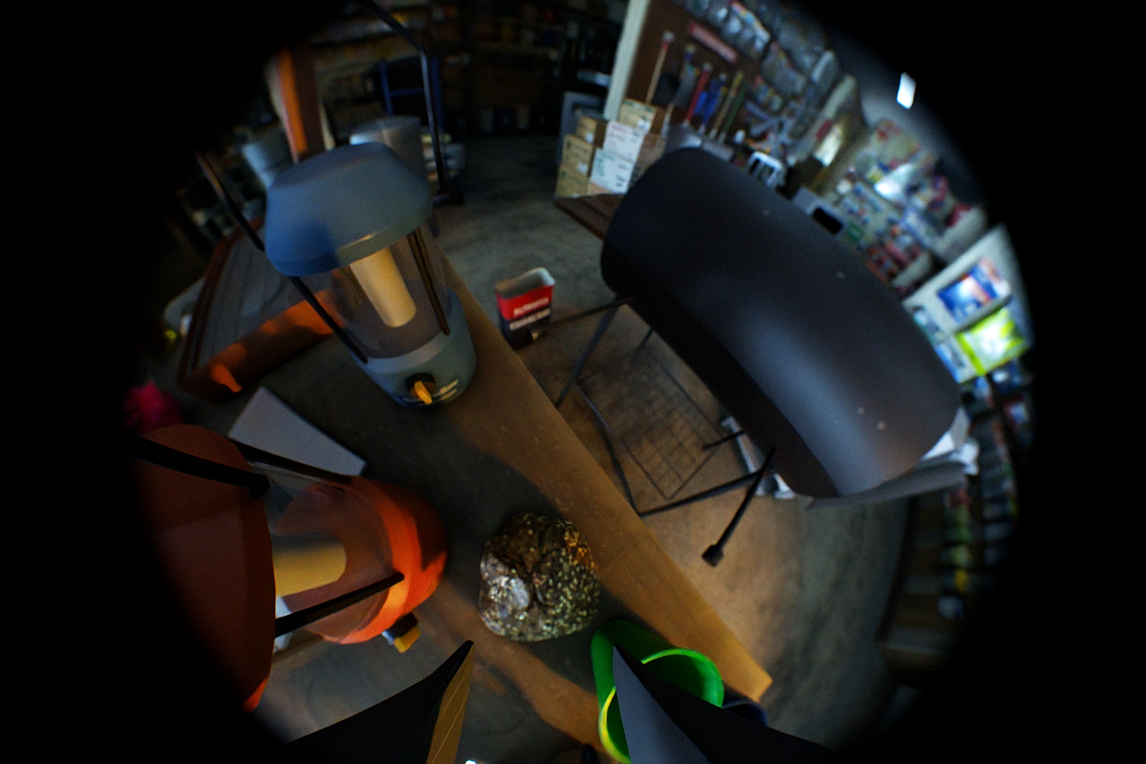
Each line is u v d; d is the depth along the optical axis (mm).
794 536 1017
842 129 2654
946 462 417
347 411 237
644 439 1134
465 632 171
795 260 276
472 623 176
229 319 205
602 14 1954
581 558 193
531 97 3031
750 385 371
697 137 1283
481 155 2534
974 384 1039
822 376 279
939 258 572
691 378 1343
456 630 170
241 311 205
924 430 198
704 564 915
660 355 1377
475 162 2385
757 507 1064
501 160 2490
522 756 121
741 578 900
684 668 129
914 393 207
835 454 289
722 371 409
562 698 155
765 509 1065
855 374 250
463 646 65
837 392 269
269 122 1081
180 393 178
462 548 204
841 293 252
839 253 259
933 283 551
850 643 751
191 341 165
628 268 459
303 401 229
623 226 416
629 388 1243
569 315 1397
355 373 258
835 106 2022
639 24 839
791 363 305
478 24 1578
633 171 1345
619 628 167
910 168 2026
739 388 395
